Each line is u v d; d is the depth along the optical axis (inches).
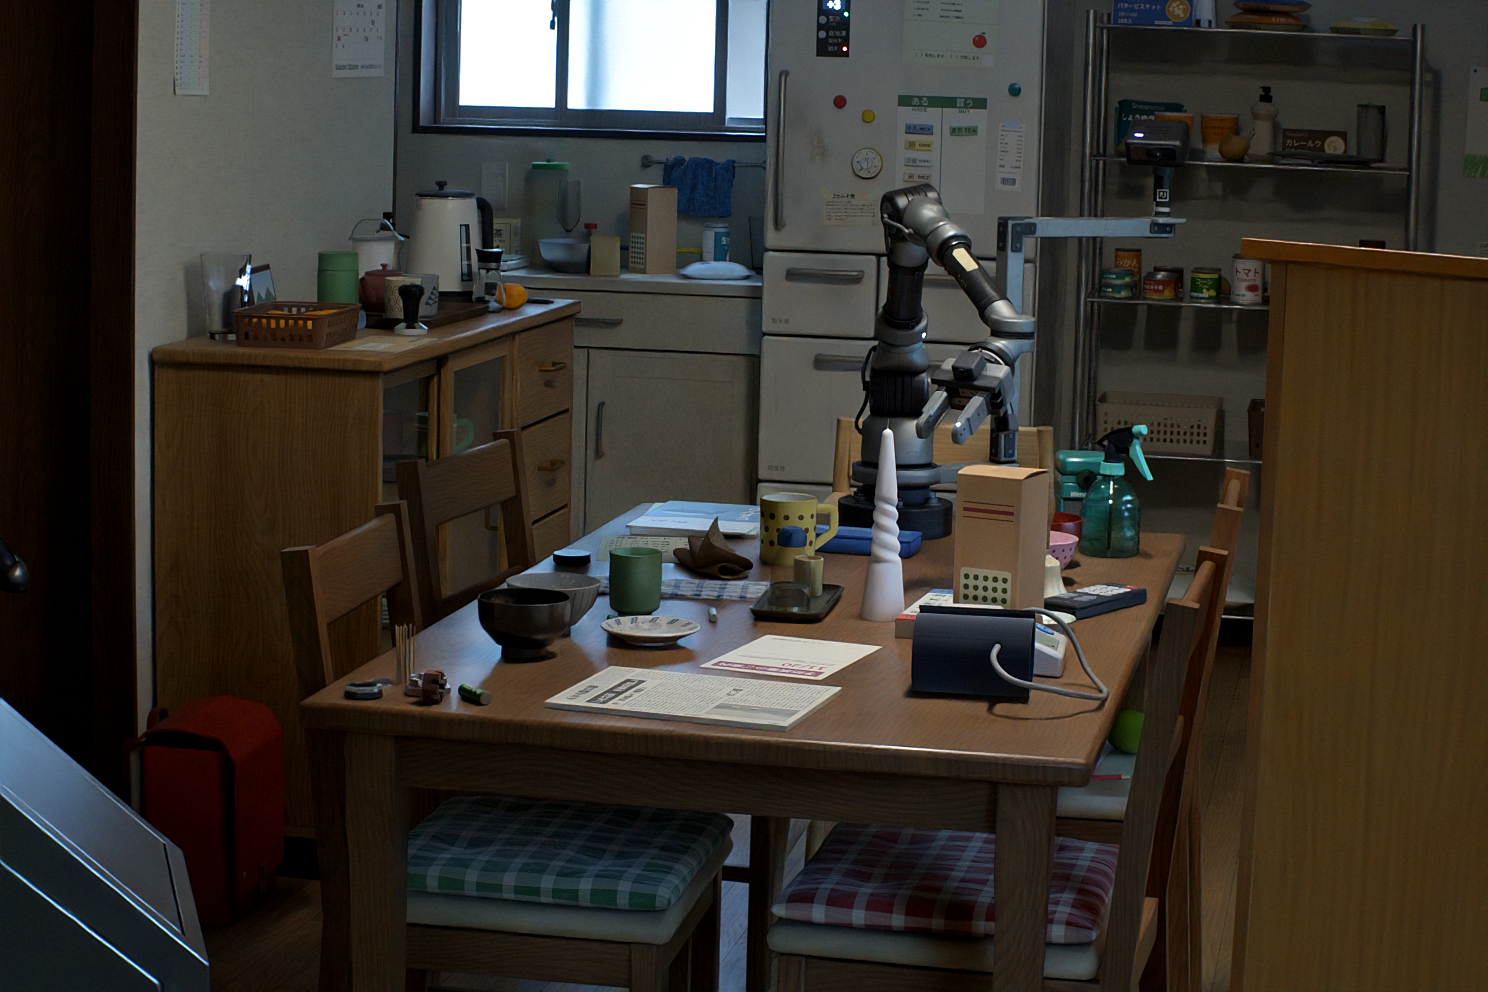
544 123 295.99
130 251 185.08
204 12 194.28
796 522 158.54
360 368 185.61
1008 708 125.37
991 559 137.03
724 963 177.80
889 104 255.91
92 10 186.25
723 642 137.95
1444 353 114.78
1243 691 259.33
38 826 78.16
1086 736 120.42
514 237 289.28
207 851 180.51
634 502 276.21
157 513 190.30
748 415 272.70
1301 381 119.36
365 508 187.21
